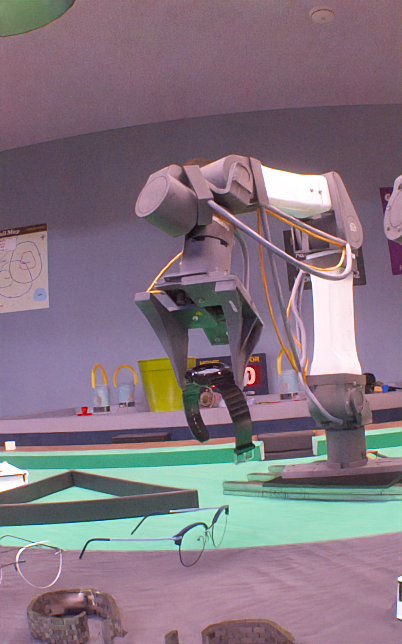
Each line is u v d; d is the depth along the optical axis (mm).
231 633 320
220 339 696
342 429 790
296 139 3449
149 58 2739
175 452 1169
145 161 3545
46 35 2373
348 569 449
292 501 753
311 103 3409
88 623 370
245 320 605
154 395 2587
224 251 612
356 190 3380
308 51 2750
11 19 920
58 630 330
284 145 3454
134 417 2249
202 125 3526
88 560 533
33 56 2545
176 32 2506
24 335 3535
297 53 2771
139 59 2738
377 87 3171
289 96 3303
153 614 387
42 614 372
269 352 3355
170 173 588
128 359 3445
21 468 1217
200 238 618
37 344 3519
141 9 2272
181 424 2226
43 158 3633
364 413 780
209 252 602
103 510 714
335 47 2703
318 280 819
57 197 3593
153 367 2569
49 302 3534
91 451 1222
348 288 821
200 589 439
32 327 3533
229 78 3037
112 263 3508
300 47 2707
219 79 3042
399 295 3297
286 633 296
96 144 3596
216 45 2661
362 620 338
